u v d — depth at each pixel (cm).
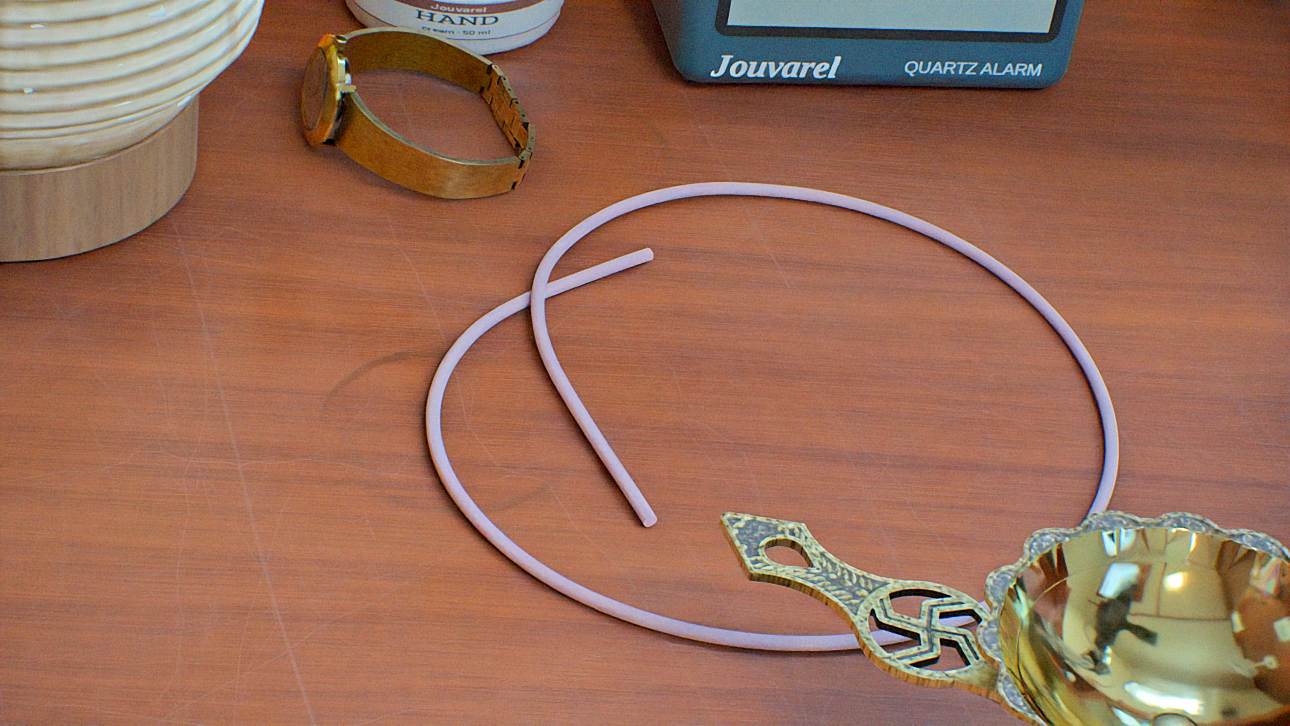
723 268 67.7
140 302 63.6
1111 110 76.1
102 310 63.2
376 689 54.7
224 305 63.9
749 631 57.5
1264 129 76.4
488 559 58.2
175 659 54.6
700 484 61.0
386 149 67.4
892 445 63.0
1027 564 50.3
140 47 60.2
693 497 60.7
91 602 55.6
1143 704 50.3
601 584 58.0
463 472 60.3
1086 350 66.4
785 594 58.5
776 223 69.5
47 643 54.5
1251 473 64.0
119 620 55.3
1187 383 66.4
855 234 69.6
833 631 57.8
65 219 63.6
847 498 61.3
